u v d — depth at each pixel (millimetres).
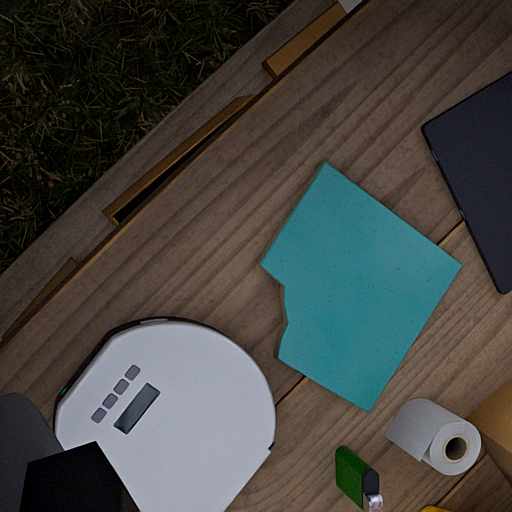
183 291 537
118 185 1071
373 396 609
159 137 1073
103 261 510
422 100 563
